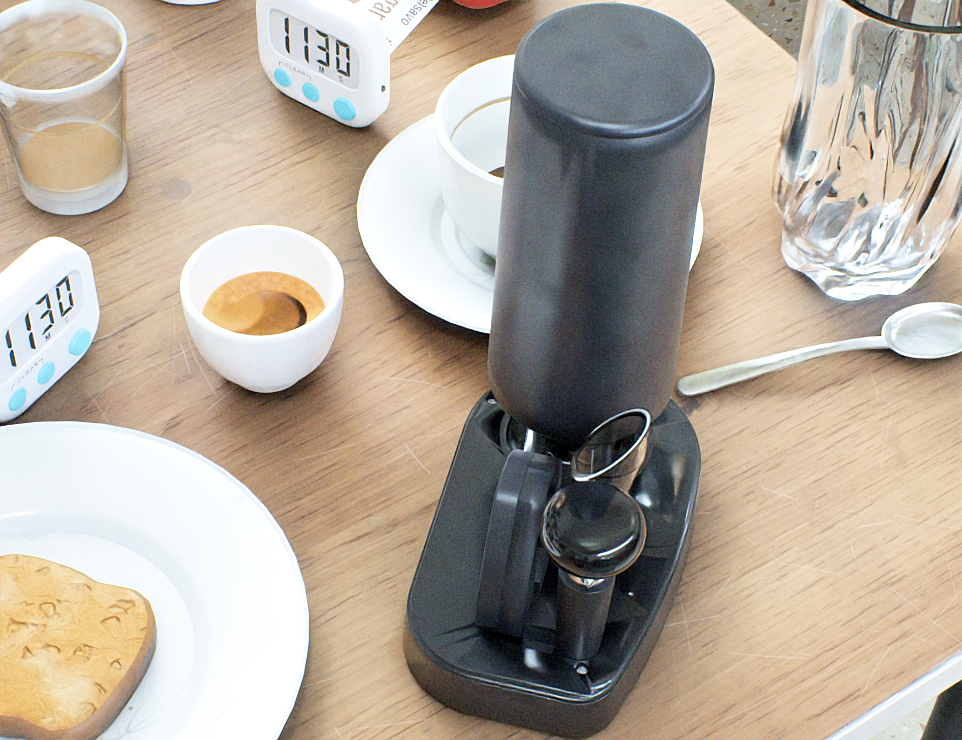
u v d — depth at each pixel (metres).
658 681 0.681
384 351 0.777
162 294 0.793
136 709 0.660
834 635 0.696
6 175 0.836
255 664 0.661
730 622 0.698
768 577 0.712
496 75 0.797
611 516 0.605
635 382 0.642
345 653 0.683
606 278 0.600
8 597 0.672
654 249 0.597
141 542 0.703
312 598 0.698
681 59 0.576
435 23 0.914
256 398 0.759
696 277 0.811
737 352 0.784
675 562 0.686
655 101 0.564
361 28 0.819
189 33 0.902
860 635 0.696
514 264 0.616
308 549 0.712
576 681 0.651
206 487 0.706
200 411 0.753
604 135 0.558
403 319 0.789
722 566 0.714
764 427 0.759
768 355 0.784
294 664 0.657
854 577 0.713
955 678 0.705
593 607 0.631
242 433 0.747
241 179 0.840
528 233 0.600
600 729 0.663
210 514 0.701
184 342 0.777
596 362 0.629
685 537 0.694
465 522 0.693
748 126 0.874
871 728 0.685
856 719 0.674
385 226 0.803
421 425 0.753
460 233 0.816
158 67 0.886
